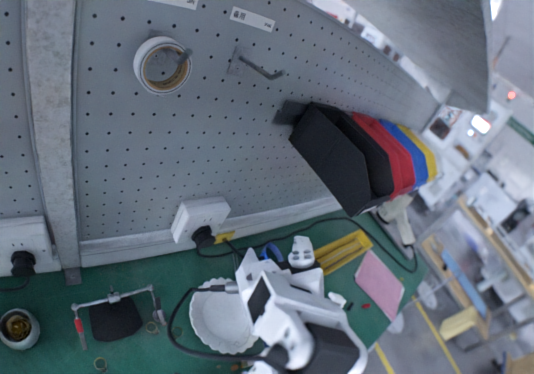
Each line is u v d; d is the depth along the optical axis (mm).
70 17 166
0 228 294
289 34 248
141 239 446
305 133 341
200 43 230
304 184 537
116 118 263
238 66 260
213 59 248
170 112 281
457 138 2104
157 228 450
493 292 1624
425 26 225
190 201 414
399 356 1053
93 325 357
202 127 313
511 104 2564
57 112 222
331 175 304
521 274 773
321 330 103
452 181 2226
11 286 376
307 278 160
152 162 328
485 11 91
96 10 178
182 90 265
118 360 335
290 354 95
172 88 220
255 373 111
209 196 431
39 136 232
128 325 371
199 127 311
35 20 158
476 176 3335
